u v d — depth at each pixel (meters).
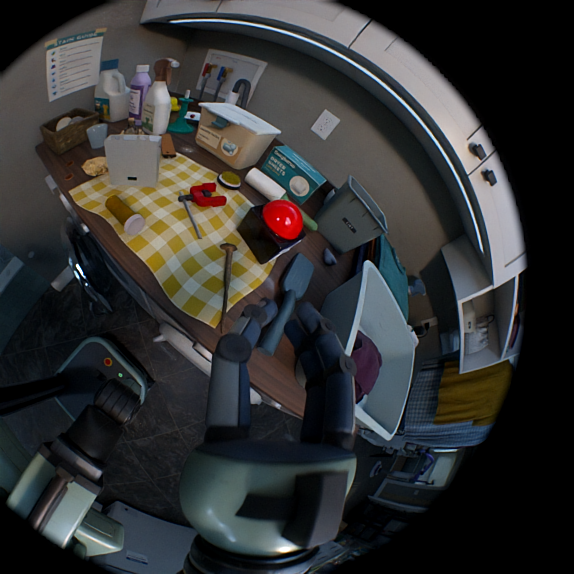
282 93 0.377
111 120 0.374
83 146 0.317
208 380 1.149
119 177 0.289
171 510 0.601
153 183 0.320
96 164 0.264
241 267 0.328
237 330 0.108
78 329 0.975
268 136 0.344
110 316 1.085
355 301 0.246
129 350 1.057
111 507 0.396
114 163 0.254
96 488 0.067
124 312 1.126
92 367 0.737
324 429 0.064
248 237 0.330
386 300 0.290
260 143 0.357
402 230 0.449
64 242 0.458
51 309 0.931
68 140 0.269
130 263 0.269
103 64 0.154
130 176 0.293
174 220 0.318
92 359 0.752
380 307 0.310
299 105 0.387
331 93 0.274
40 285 0.866
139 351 1.077
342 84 0.217
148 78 0.249
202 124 0.358
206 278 0.300
